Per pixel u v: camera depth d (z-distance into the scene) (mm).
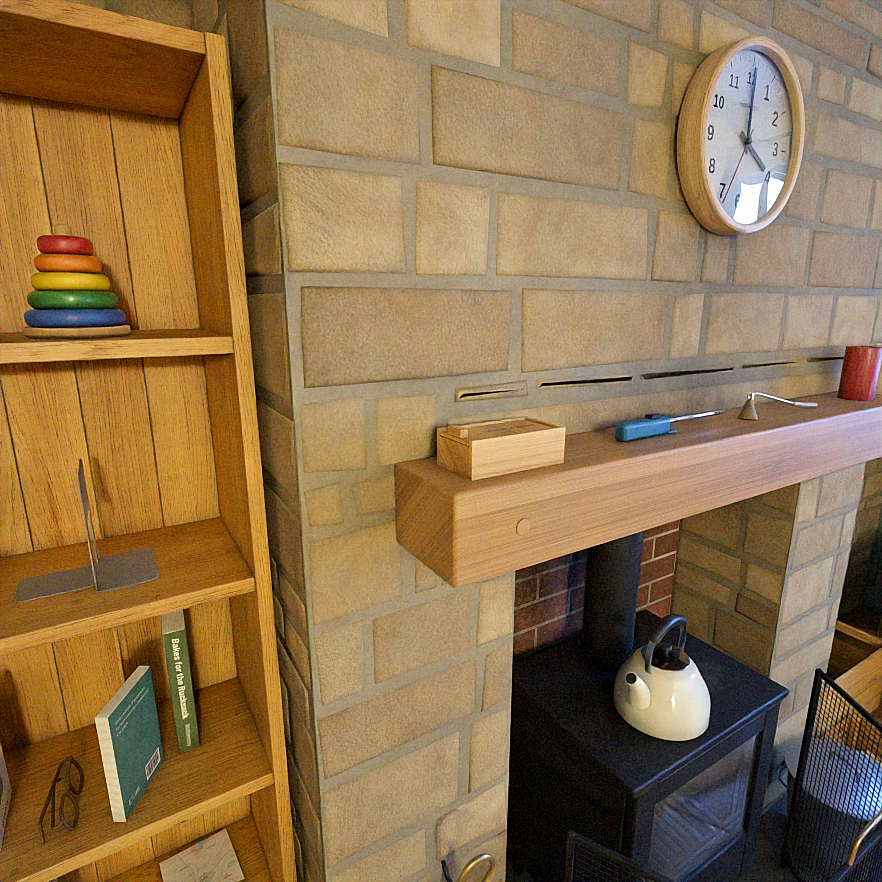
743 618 1549
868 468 2507
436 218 708
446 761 921
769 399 1212
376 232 667
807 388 1288
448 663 881
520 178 764
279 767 876
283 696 928
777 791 1700
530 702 1252
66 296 653
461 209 722
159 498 960
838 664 2160
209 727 969
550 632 1483
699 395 1069
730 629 1585
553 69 753
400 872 919
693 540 1656
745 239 1051
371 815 860
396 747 859
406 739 864
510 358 820
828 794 1329
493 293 776
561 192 806
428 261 715
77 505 897
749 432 921
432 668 866
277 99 586
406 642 825
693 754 1093
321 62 599
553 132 772
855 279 1296
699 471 859
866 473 2507
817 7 1023
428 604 832
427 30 652
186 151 834
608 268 880
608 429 943
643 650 1199
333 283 659
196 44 627
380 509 755
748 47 881
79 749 922
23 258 798
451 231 722
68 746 928
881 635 2422
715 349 1073
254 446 751
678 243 954
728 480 907
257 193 665
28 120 770
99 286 683
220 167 661
